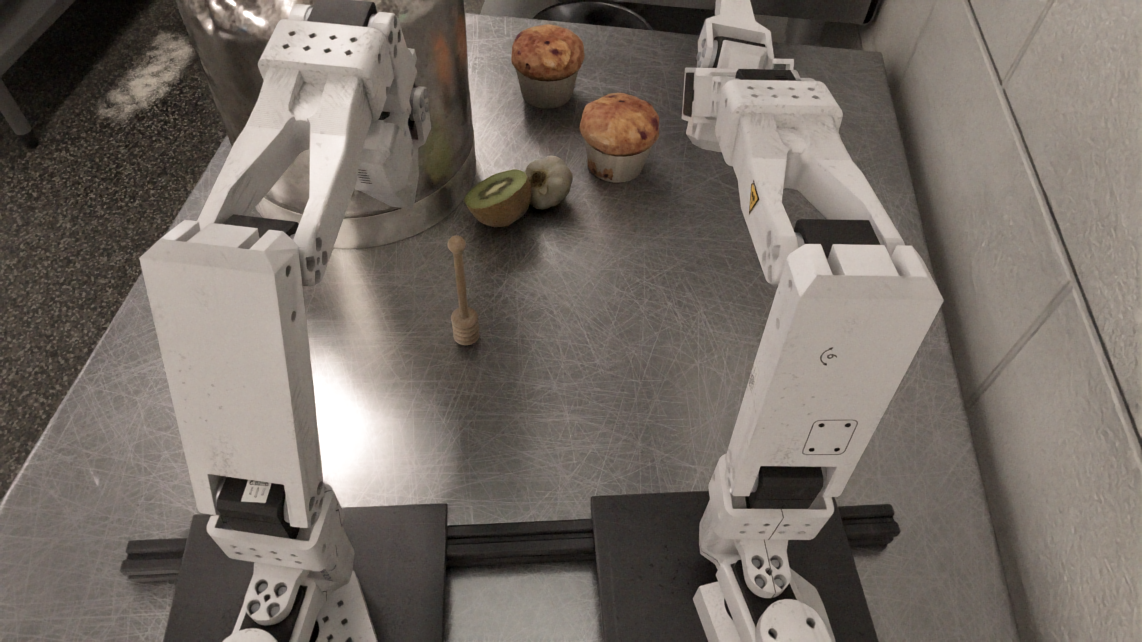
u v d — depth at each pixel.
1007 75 0.608
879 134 0.776
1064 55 0.531
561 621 0.473
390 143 0.434
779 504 0.371
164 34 2.402
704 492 0.498
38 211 1.910
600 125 0.675
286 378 0.305
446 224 0.683
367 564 0.464
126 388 0.569
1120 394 0.435
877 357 0.296
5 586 0.478
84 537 0.498
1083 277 0.481
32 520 0.505
